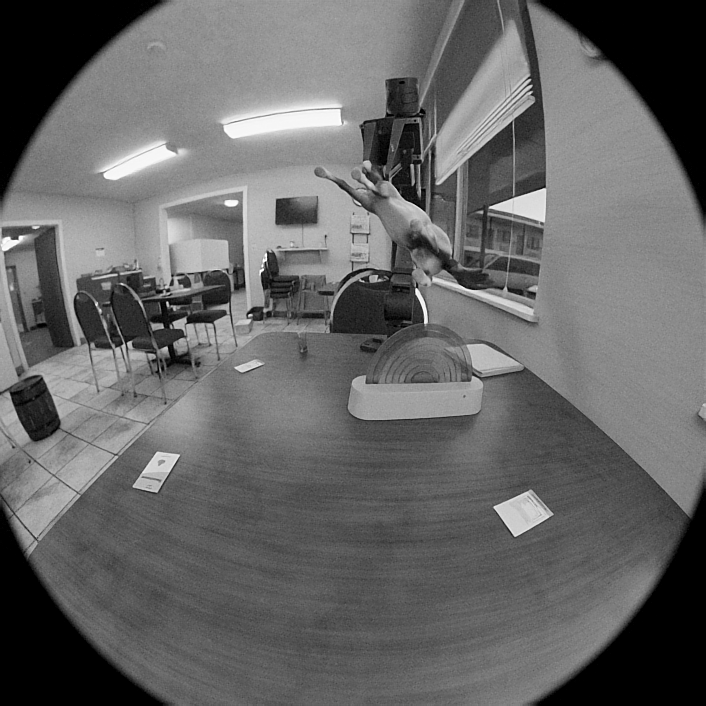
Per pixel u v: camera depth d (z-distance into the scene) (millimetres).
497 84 473
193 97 1301
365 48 1028
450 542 169
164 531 155
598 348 331
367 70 1263
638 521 124
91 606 72
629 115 155
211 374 454
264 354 562
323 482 236
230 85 1285
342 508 207
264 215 3655
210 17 600
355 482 237
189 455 249
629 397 253
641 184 185
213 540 161
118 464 209
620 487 170
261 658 86
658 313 198
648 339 219
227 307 5222
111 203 2958
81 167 1573
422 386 347
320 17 755
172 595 108
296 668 84
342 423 332
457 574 141
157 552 135
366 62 1173
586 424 292
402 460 267
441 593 129
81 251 2552
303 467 254
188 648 79
